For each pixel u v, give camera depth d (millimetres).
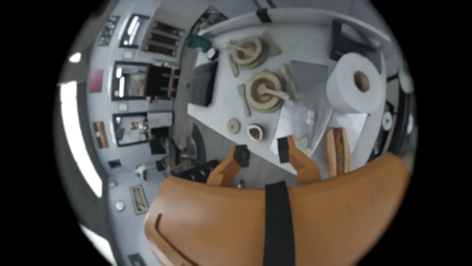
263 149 323
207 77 413
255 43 257
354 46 71
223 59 390
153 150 1753
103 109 1116
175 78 1282
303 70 216
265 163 1166
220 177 70
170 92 1327
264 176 1184
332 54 135
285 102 265
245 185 1390
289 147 67
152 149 1727
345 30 64
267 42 263
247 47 298
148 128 2304
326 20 101
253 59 272
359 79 83
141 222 1003
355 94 86
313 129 222
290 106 257
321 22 121
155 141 1717
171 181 75
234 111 381
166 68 1053
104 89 998
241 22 269
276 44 247
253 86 293
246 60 287
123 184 1561
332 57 145
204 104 440
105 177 1155
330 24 105
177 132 2810
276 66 263
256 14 202
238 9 439
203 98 438
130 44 1088
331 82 137
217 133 1638
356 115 136
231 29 332
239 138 380
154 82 988
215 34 391
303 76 220
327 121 195
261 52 272
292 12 143
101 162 1142
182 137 2584
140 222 986
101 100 1001
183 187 64
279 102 264
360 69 66
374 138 94
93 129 895
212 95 445
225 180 71
